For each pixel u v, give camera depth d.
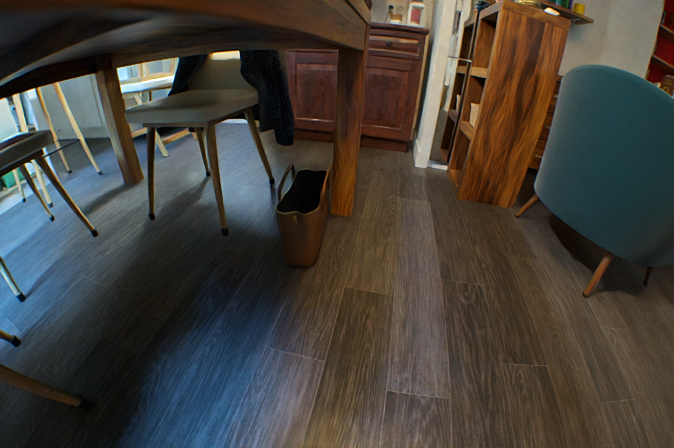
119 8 0.069
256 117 1.178
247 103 0.885
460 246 0.975
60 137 2.180
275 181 1.326
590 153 0.654
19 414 0.303
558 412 0.450
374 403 0.504
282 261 0.855
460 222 1.117
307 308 0.709
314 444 0.427
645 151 0.486
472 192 1.260
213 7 0.120
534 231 1.099
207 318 0.647
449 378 0.552
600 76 0.550
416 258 0.906
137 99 1.369
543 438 0.407
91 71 0.853
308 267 0.840
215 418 0.444
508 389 0.517
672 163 0.432
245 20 0.156
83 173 1.372
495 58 0.893
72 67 0.752
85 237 0.855
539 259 0.930
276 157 1.602
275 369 0.555
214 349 0.577
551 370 0.546
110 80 0.934
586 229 0.721
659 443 0.309
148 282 0.719
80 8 0.054
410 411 0.489
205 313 0.659
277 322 0.663
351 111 0.848
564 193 0.789
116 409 0.405
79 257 0.760
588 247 1.017
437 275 0.841
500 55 0.881
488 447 0.412
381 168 1.547
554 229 1.128
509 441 0.416
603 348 0.578
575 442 0.383
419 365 0.582
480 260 0.912
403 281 0.813
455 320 0.694
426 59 1.706
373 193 1.279
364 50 0.727
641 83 0.439
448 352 0.611
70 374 0.431
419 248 0.952
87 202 1.076
